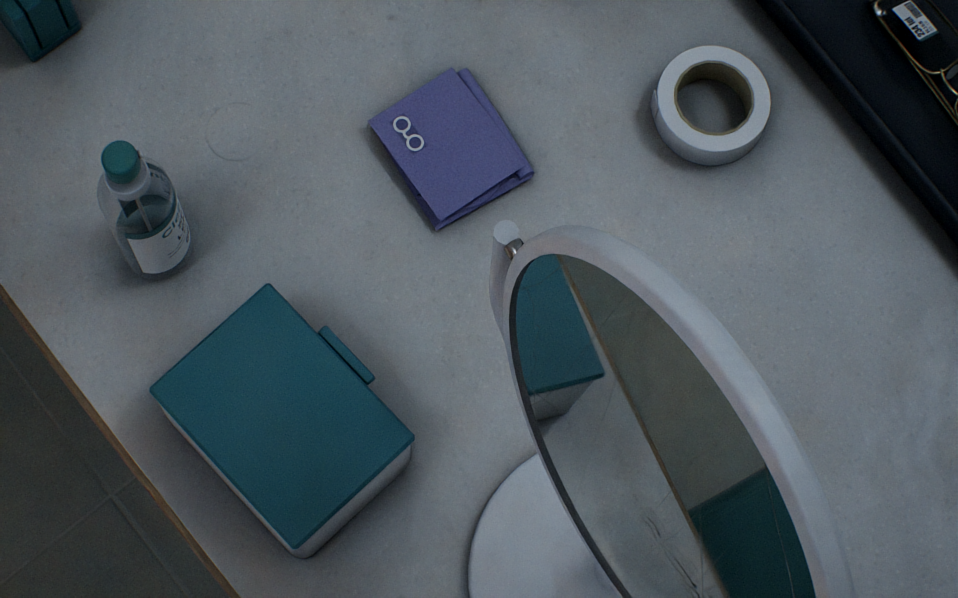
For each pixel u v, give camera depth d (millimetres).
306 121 937
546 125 940
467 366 898
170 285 908
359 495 840
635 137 939
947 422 895
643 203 928
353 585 863
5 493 1617
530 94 945
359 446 836
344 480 831
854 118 939
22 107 936
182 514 872
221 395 842
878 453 889
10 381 1650
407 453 853
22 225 916
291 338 852
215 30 952
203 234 917
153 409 887
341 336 902
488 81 947
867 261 921
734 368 566
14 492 1618
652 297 585
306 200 924
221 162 929
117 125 934
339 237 918
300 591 861
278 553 867
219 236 916
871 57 950
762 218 927
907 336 909
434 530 872
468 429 888
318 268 912
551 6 961
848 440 891
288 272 911
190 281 909
